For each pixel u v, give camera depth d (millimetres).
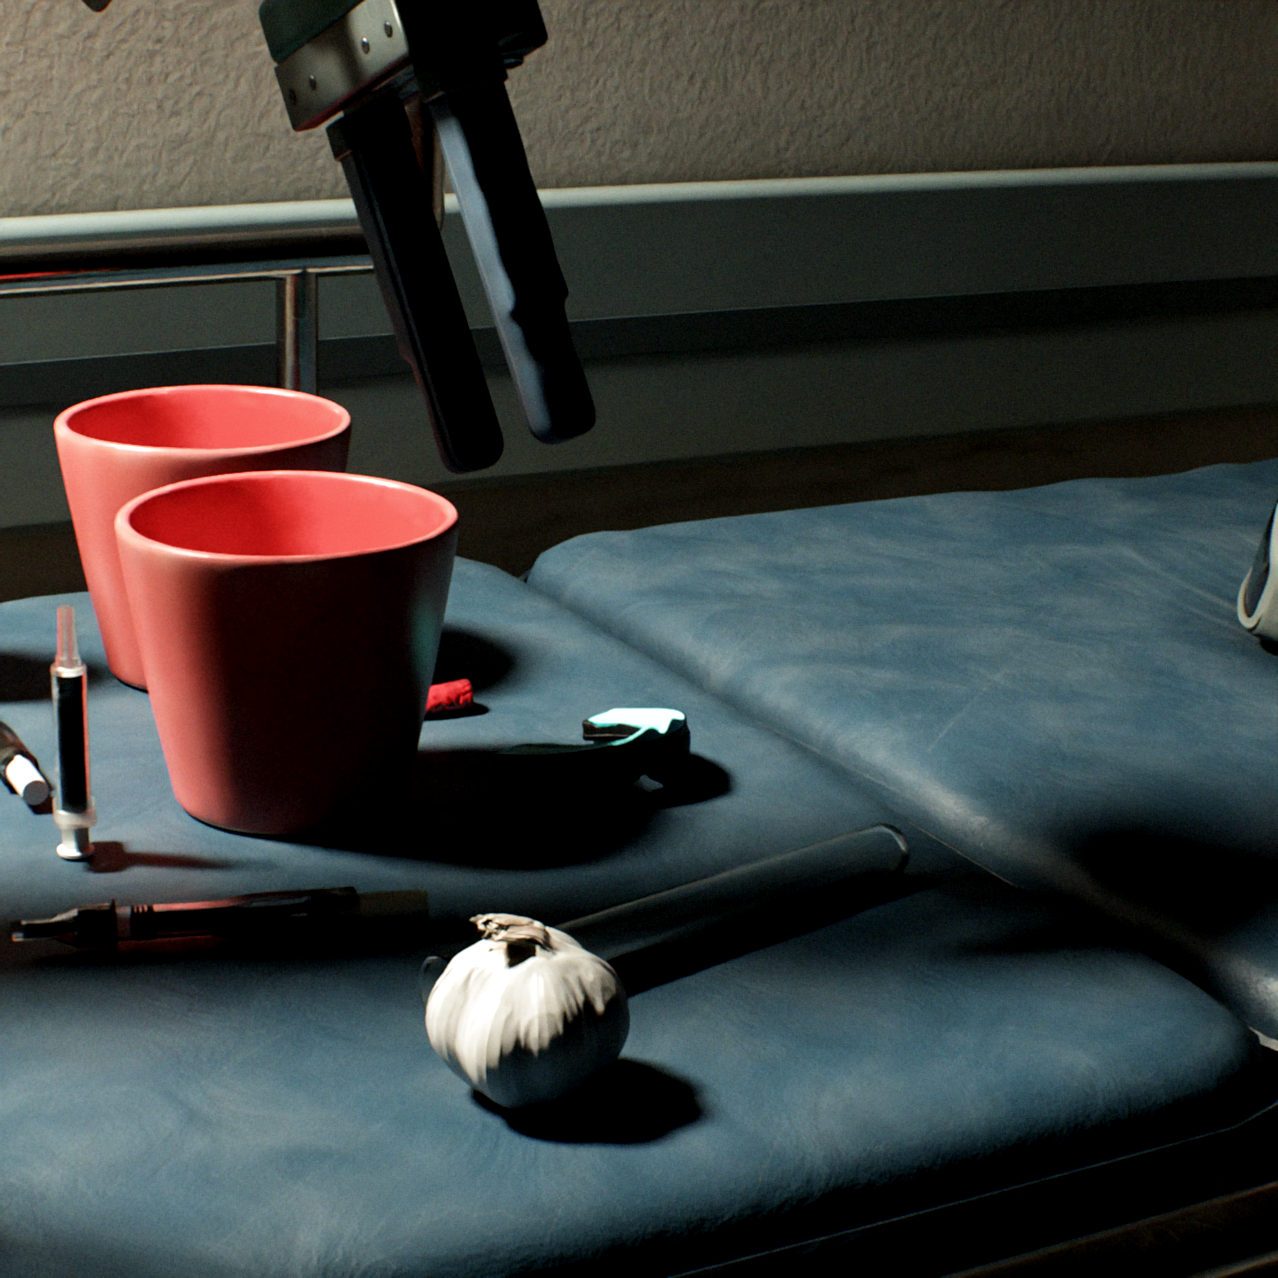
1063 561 1178
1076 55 1468
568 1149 650
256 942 763
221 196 1258
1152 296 1512
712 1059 700
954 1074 695
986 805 900
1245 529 1241
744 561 1163
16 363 1210
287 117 1263
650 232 1348
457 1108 669
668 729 882
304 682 814
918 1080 691
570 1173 639
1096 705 988
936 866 842
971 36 1432
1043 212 1460
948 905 803
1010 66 1450
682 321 1371
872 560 1170
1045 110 1469
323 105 748
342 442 960
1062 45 1462
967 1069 698
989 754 934
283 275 1168
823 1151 657
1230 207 1522
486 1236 615
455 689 955
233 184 1260
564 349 723
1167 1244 623
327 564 799
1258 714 982
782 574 1146
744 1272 637
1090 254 1484
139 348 1237
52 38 1198
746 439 1410
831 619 1083
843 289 1413
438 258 769
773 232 1382
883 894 810
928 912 797
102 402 997
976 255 1447
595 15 1324
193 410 1019
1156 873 840
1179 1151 697
